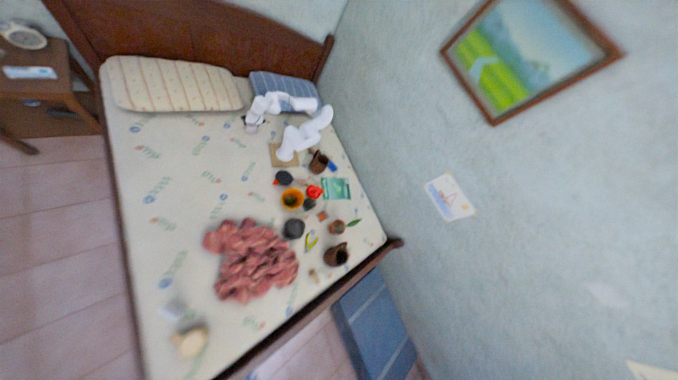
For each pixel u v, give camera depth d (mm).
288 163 1315
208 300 814
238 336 814
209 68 1208
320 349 1348
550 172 763
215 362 747
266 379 1137
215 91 1145
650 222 610
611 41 573
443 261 1246
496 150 886
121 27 956
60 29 903
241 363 796
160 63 1037
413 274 1486
